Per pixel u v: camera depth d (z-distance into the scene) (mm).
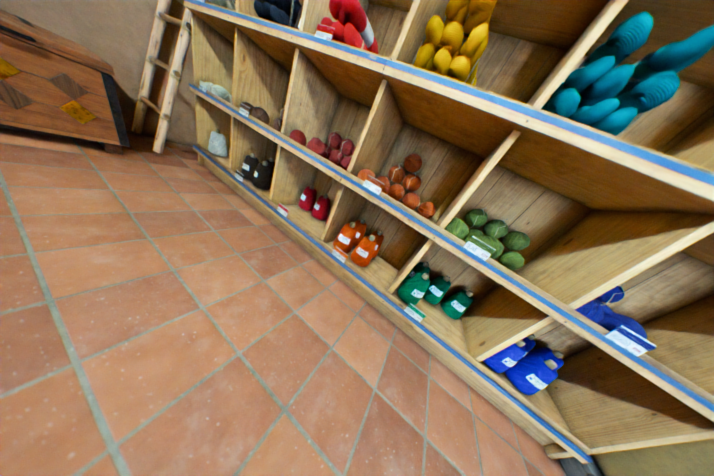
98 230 558
